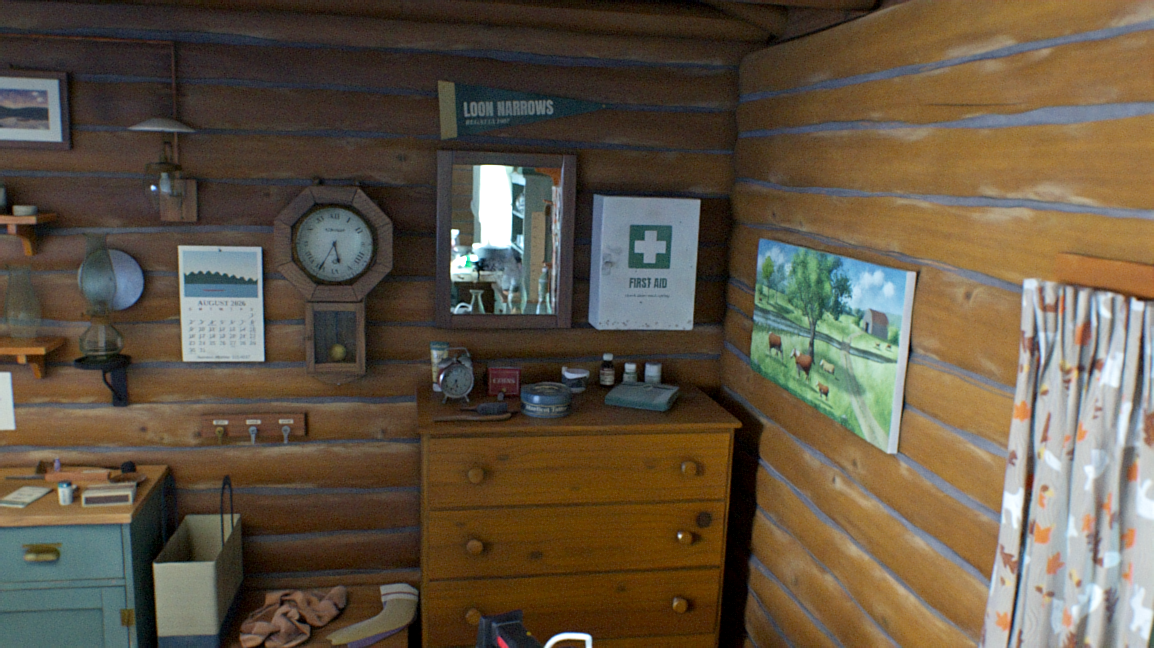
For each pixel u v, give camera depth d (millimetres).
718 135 2753
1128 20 1258
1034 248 1443
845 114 2073
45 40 2372
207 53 2451
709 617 2540
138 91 2439
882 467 1907
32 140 2396
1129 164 1247
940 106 1701
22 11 2348
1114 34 1282
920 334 1770
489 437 2323
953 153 1660
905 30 1819
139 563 2369
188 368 2603
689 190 2779
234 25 2451
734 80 2733
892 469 1869
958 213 1649
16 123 2385
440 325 2677
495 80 2604
